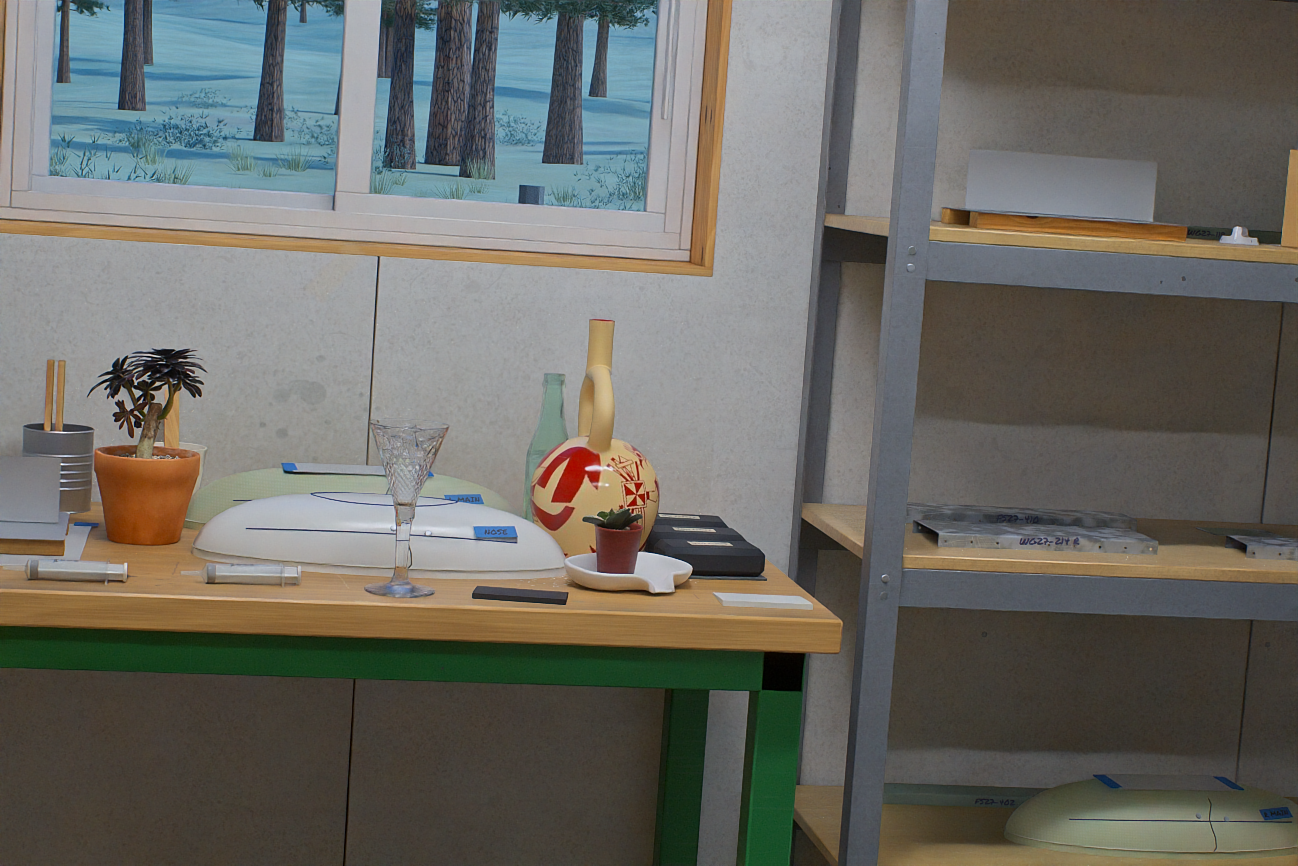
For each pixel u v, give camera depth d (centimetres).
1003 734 329.3
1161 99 322.0
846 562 322.6
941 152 317.9
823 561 322.0
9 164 307.7
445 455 311.9
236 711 311.5
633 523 271.2
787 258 316.2
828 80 311.8
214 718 311.1
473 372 311.2
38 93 311.4
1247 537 303.4
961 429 323.0
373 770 315.4
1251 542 299.2
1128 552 294.3
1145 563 287.6
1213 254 283.0
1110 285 281.4
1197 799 303.7
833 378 319.2
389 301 308.3
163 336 304.2
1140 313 325.1
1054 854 298.8
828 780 325.9
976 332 321.7
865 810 283.9
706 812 323.6
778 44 312.5
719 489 318.5
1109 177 300.2
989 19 316.7
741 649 258.3
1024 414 324.2
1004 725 329.1
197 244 303.5
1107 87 320.5
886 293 279.3
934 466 323.0
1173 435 328.0
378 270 308.3
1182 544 305.2
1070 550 292.7
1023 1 317.2
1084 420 325.7
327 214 315.1
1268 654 334.3
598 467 278.2
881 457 279.0
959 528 293.7
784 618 258.8
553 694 318.2
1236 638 333.2
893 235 277.5
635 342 314.2
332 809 315.1
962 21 316.2
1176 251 282.2
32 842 309.2
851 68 313.2
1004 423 323.9
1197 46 321.9
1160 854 300.1
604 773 320.6
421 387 310.3
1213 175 324.5
